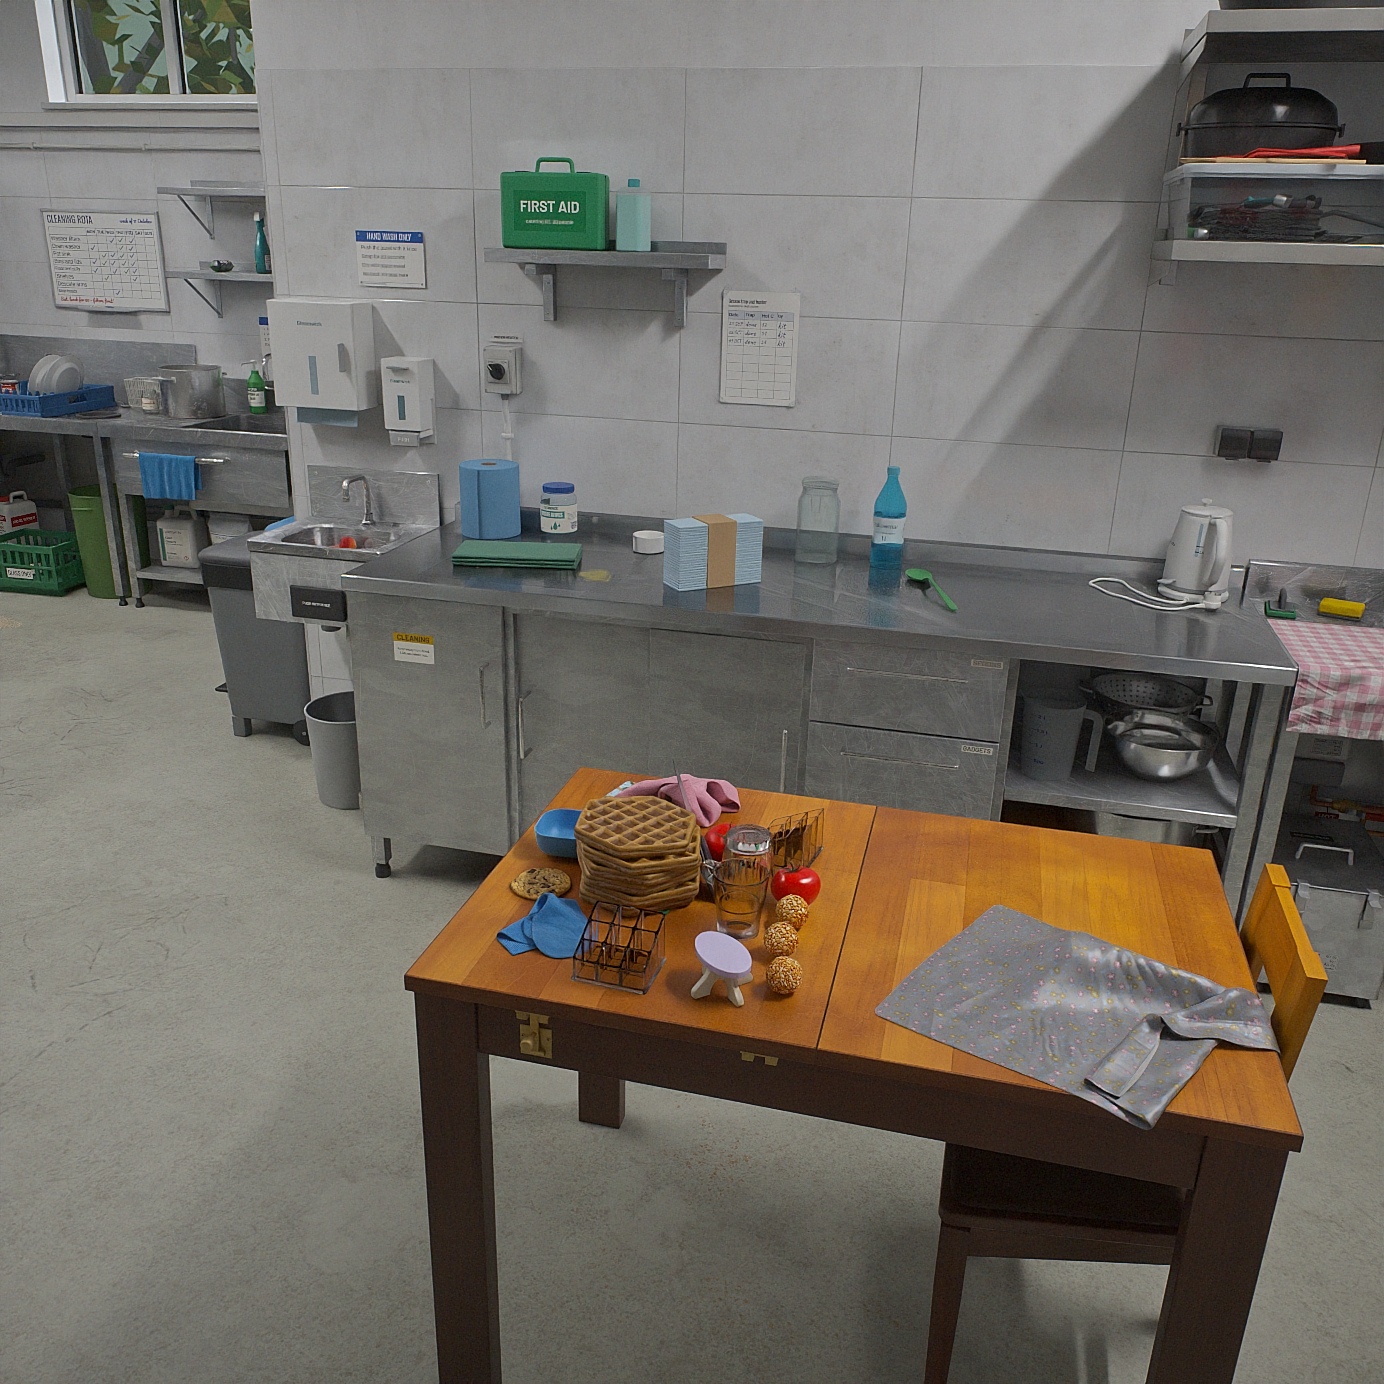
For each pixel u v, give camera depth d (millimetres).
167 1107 2438
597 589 2936
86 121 5612
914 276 3103
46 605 5624
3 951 2944
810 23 2973
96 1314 1970
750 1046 1476
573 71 3143
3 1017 2699
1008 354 3109
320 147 3377
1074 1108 1392
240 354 5852
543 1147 2359
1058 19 2840
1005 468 3205
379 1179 2268
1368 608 3068
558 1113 2452
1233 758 3239
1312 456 3011
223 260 5540
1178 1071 1415
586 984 1566
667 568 2974
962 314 3105
